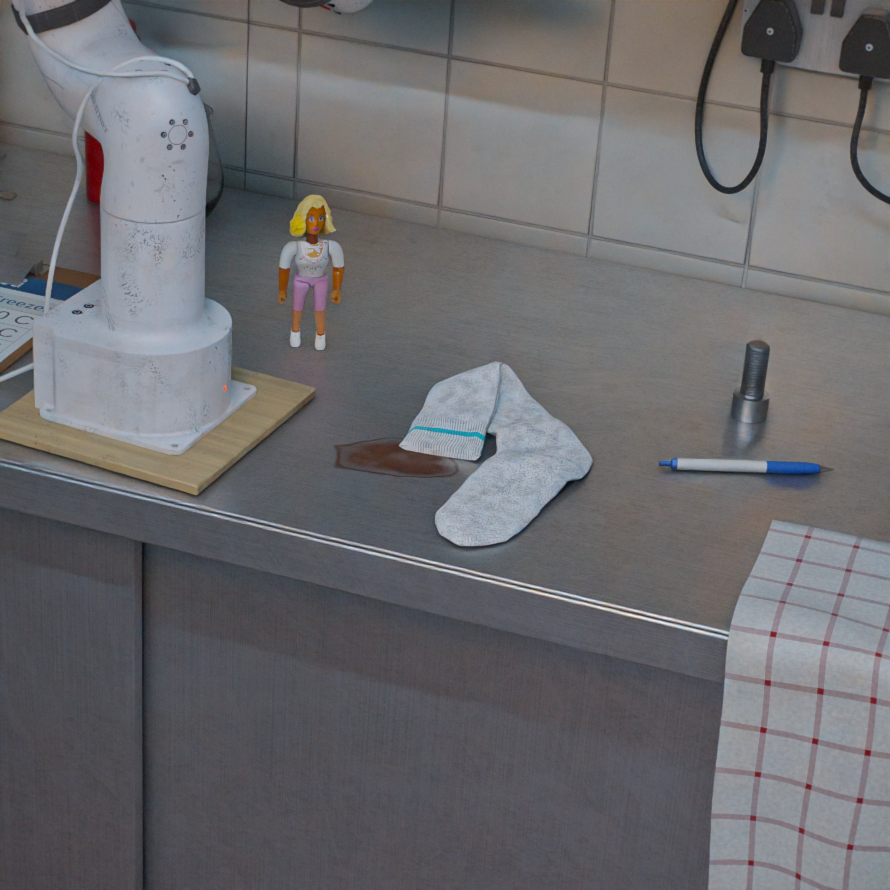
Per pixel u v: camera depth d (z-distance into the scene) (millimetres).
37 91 2247
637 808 1701
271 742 1798
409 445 1740
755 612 1543
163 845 1889
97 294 1765
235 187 2216
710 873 1617
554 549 1621
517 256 2100
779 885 1611
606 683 1660
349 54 2110
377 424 1779
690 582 1592
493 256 2097
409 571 1606
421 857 1796
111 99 1624
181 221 1657
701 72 1998
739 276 2071
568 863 1747
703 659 1552
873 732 1524
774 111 1994
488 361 1894
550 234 2119
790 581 1598
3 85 2257
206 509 1645
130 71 1613
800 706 1537
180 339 1697
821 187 2006
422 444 1737
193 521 1654
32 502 1699
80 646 1794
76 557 1755
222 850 1868
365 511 1653
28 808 1894
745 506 1696
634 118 2039
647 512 1679
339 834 1816
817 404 1860
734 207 2043
